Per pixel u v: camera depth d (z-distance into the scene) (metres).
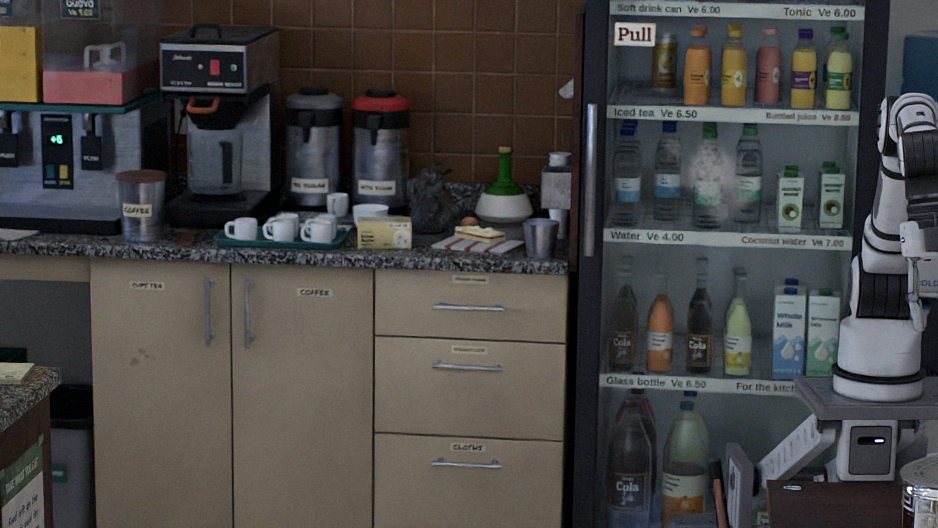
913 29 5.092
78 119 5.037
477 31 5.218
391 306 4.767
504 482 4.821
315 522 4.900
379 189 5.130
